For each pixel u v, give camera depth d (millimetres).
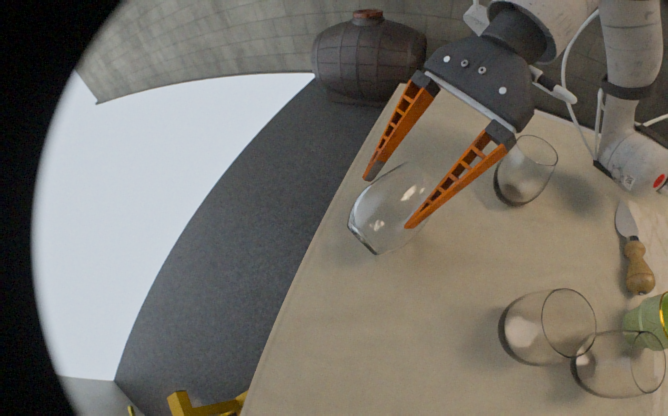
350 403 226
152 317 912
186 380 789
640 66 144
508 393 229
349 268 302
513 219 341
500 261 308
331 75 1411
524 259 309
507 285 292
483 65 151
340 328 266
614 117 232
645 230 336
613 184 390
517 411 218
